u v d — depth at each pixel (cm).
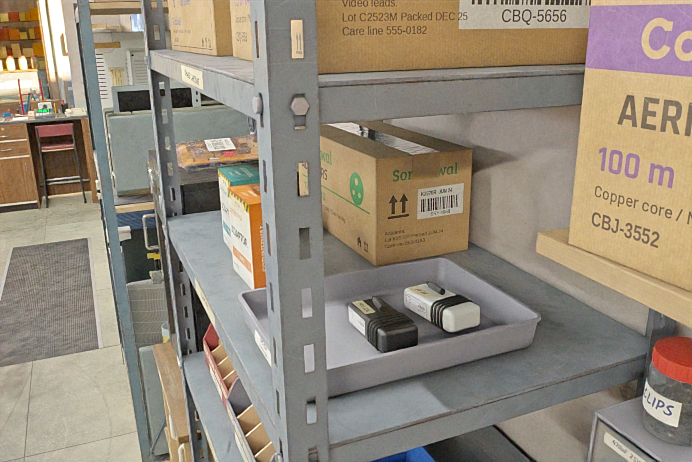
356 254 103.2
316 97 46.5
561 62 61.1
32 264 495.7
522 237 97.9
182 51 104.4
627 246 47.9
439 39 55.8
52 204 663.7
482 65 58.1
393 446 59.9
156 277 171.3
